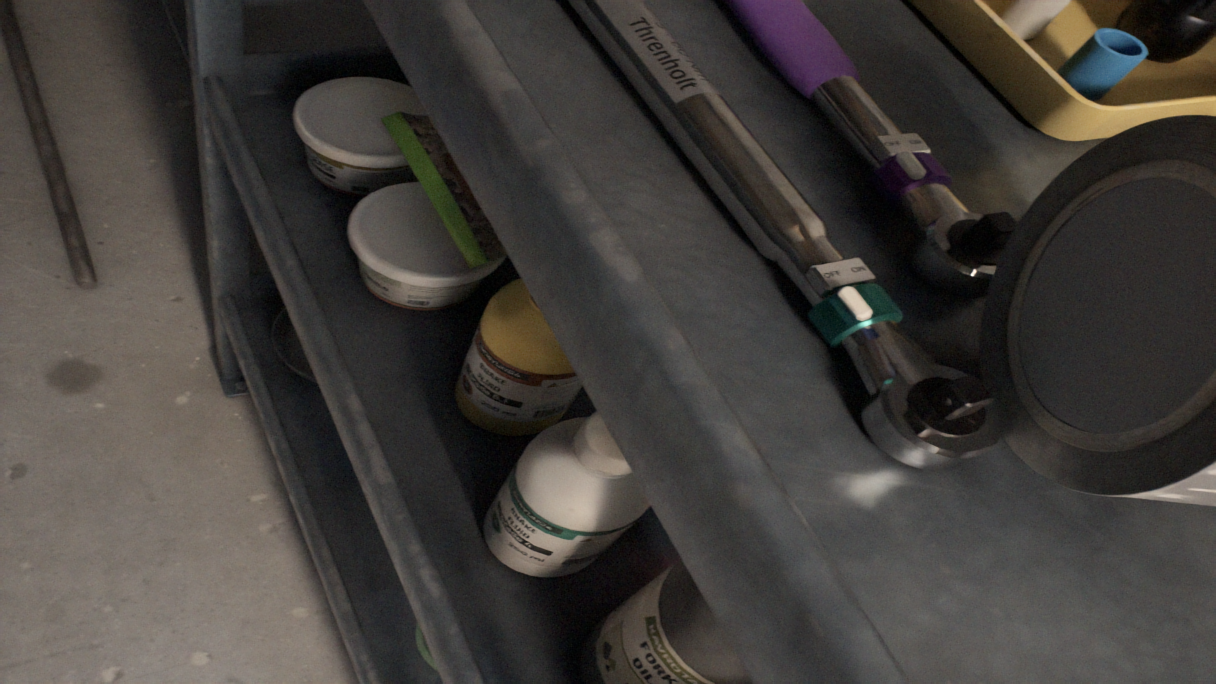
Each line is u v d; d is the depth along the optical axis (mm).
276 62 742
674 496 241
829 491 265
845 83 350
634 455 255
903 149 333
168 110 1380
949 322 313
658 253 304
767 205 301
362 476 581
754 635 225
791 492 262
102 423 1085
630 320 240
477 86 281
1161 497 237
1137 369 242
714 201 323
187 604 991
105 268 1204
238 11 668
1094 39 381
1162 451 228
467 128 296
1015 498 277
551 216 261
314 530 857
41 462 1045
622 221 308
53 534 1003
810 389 285
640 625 458
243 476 1085
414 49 317
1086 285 266
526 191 270
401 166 695
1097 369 255
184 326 1180
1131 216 254
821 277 287
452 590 564
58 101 1345
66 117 1332
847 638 200
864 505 265
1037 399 275
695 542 238
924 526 265
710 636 398
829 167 346
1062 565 267
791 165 342
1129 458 238
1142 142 255
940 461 267
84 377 1113
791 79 359
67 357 1123
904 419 266
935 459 267
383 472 557
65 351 1127
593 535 505
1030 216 294
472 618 556
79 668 935
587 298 255
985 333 304
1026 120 390
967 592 256
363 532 905
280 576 1028
